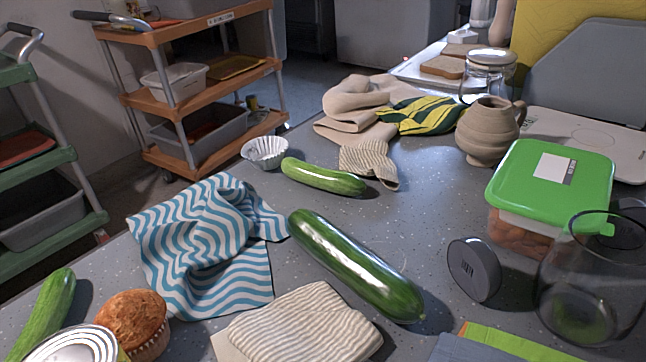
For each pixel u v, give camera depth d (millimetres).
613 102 667
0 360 388
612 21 645
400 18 3133
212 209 501
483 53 721
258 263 471
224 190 525
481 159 596
